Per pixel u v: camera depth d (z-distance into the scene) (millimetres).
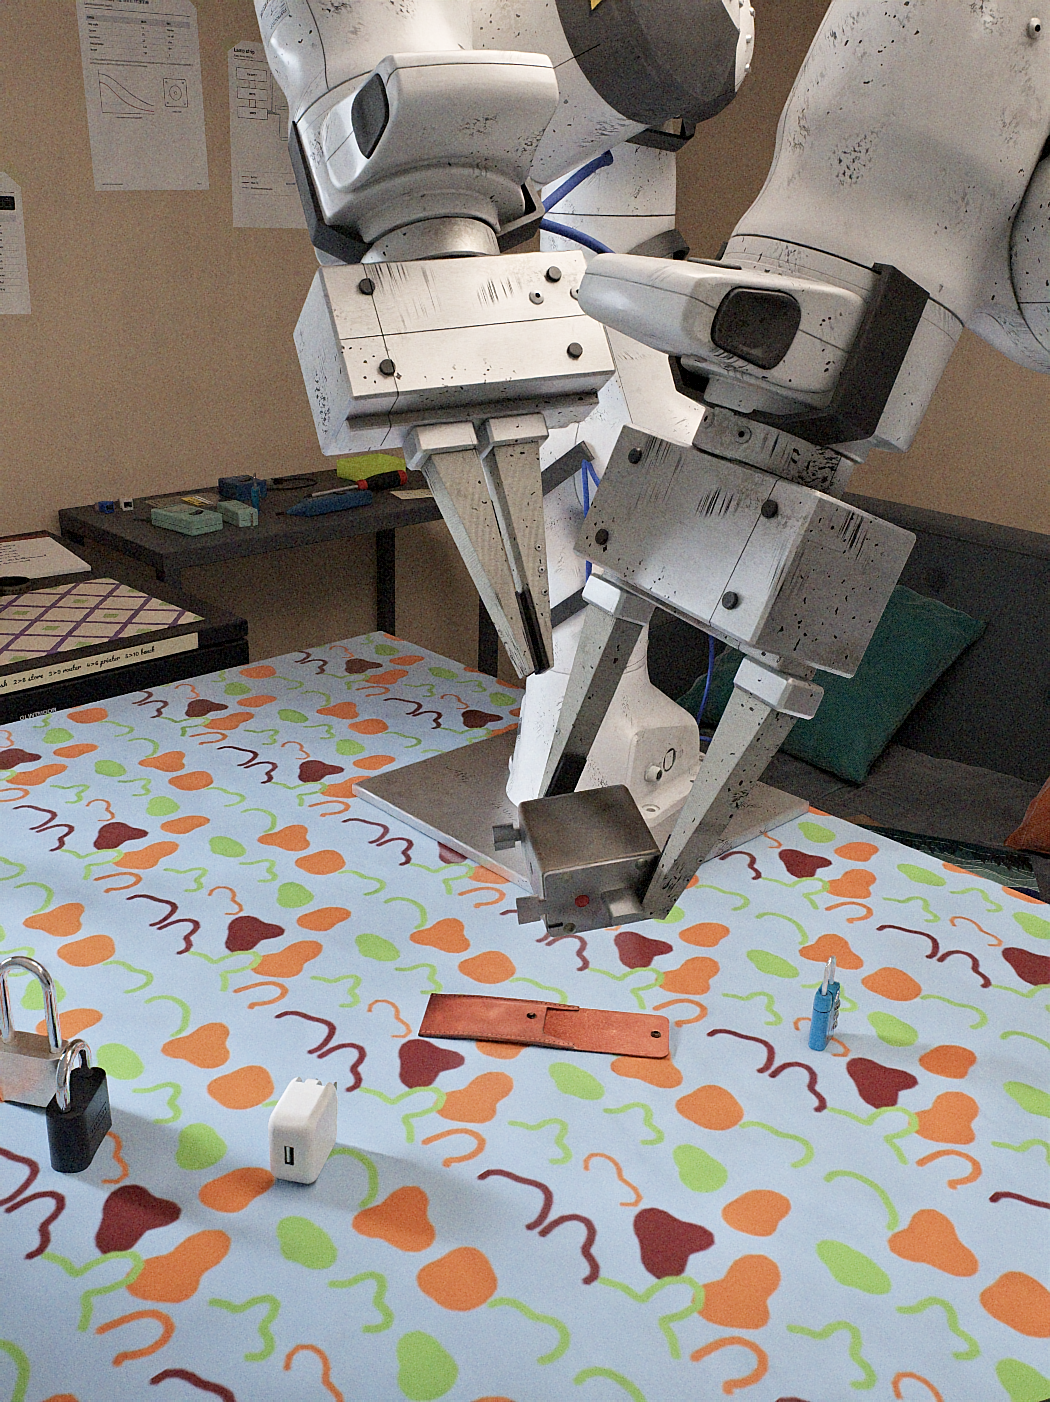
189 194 2247
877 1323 710
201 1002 963
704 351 416
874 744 2347
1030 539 2432
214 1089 873
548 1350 687
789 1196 797
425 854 1182
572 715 534
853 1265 747
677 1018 962
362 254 526
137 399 2288
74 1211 768
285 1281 724
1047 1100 888
